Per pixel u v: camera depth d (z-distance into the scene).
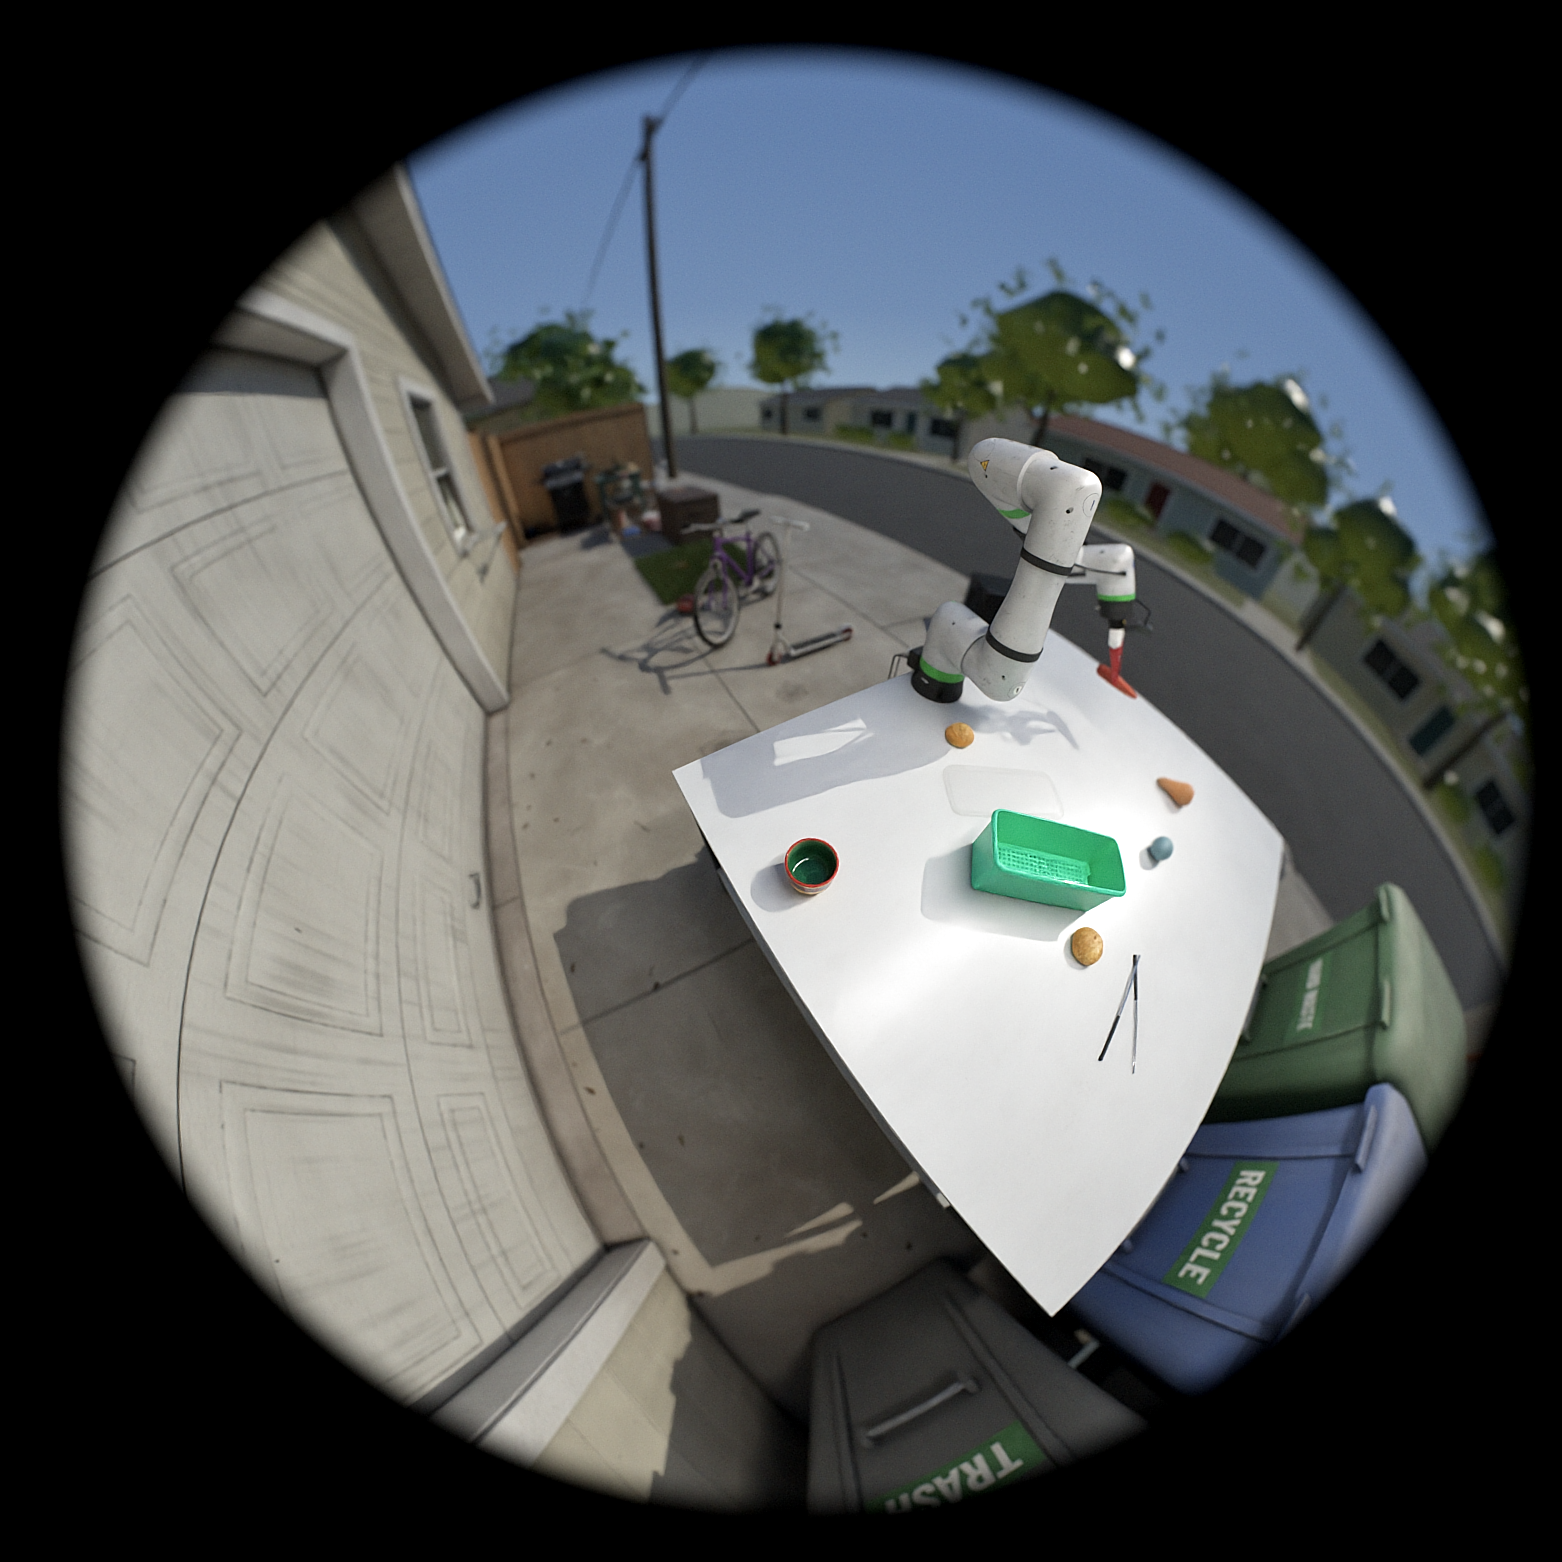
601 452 4.418
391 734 0.929
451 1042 0.657
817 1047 1.044
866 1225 0.678
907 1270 0.567
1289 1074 0.286
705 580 1.964
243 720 0.312
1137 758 0.886
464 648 1.598
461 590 1.620
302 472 0.398
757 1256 0.611
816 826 0.739
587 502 4.537
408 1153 0.326
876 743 0.878
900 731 0.905
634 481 4.821
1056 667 1.140
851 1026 0.517
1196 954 0.532
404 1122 0.370
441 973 0.772
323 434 0.438
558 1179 0.657
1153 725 0.989
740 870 0.678
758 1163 0.808
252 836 0.304
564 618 2.683
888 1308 0.443
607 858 1.428
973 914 0.628
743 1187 0.757
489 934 1.135
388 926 0.645
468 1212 0.339
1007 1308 0.417
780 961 0.580
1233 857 0.671
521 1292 0.261
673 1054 1.007
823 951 0.591
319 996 0.345
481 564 2.110
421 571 1.191
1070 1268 0.221
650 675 2.158
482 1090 0.655
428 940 0.784
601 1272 0.436
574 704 2.003
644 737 1.841
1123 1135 0.352
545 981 1.106
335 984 0.399
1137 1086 0.400
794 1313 0.480
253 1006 0.190
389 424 0.742
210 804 0.211
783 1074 0.988
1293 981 0.452
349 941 0.491
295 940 0.341
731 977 1.178
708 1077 0.971
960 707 0.971
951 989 0.548
